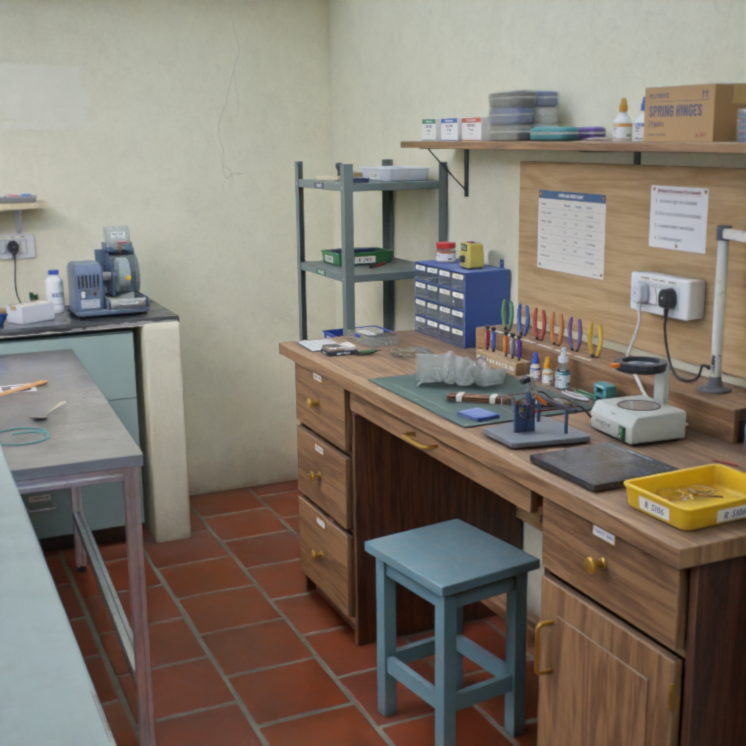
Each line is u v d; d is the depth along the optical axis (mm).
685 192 2341
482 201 3175
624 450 2010
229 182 4061
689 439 2134
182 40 3885
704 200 2289
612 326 2632
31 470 2179
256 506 4114
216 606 3246
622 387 2398
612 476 1860
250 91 4026
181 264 4047
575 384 2567
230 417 4251
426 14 3376
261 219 4143
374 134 3824
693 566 1595
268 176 4121
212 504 4142
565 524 1916
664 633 1687
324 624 3118
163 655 2944
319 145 4182
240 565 3557
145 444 3768
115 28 3781
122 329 3638
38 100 3722
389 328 3848
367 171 3437
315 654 2943
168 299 4052
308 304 4294
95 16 3746
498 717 2612
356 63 3905
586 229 2689
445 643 2350
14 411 2626
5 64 3655
